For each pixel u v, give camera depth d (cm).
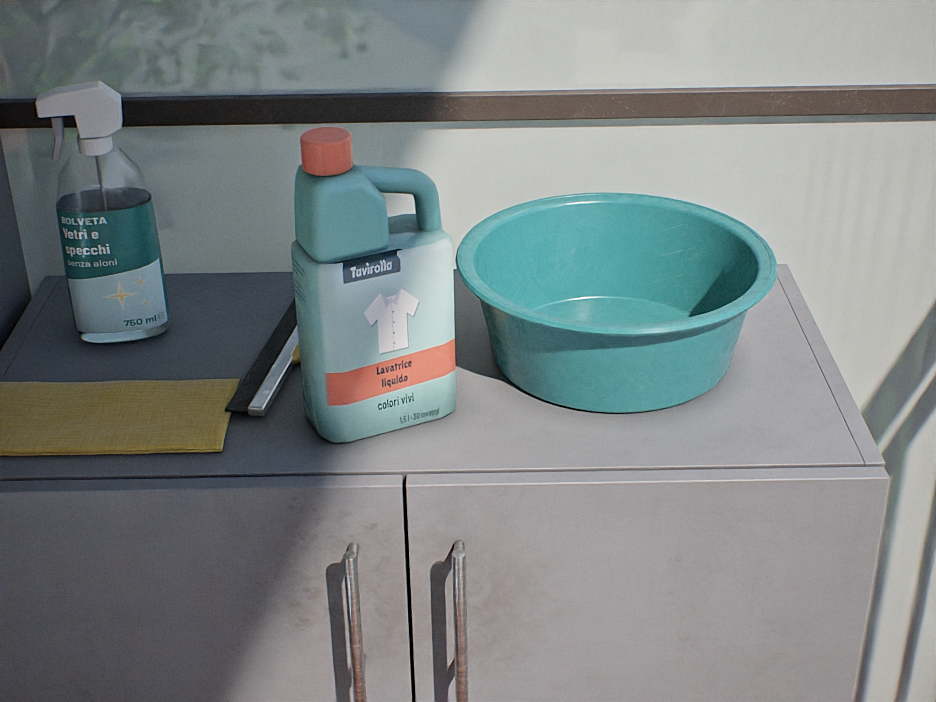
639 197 141.9
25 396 128.1
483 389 129.3
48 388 129.7
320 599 121.9
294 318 141.0
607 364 120.9
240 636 124.0
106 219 131.2
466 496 116.5
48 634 123.7
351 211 111.4
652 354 120.2
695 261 139.4
